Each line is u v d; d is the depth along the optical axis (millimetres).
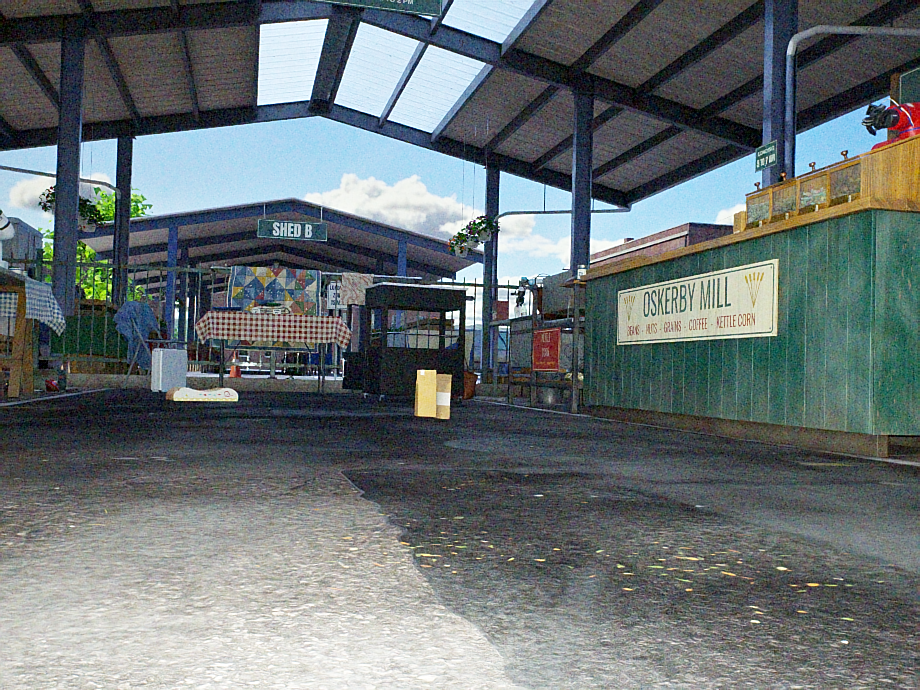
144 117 16914
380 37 14034
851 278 3011
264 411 4803
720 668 733
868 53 11017
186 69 14166
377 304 6833
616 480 2052
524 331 6732
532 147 17677
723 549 1250
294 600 909
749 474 2268
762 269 3512
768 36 8460
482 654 752
